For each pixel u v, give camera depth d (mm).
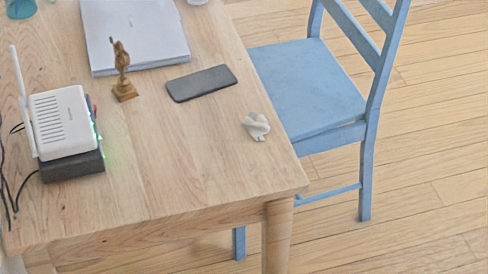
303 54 2319
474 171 2592
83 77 1789
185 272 2316
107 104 1723
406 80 2926
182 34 1858
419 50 3055
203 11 1966
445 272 2301
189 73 1795
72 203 1520
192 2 1983
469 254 2347
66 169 1535
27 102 1617
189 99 1728
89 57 1802
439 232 2411
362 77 2939
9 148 1629
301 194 2530
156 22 1894
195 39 1885
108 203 1520
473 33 3137
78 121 1563
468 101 2841
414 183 2558
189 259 2350
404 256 2348
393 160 2633
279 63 2290
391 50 1973
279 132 1656
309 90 2205
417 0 3300
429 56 3028
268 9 3251
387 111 2805
